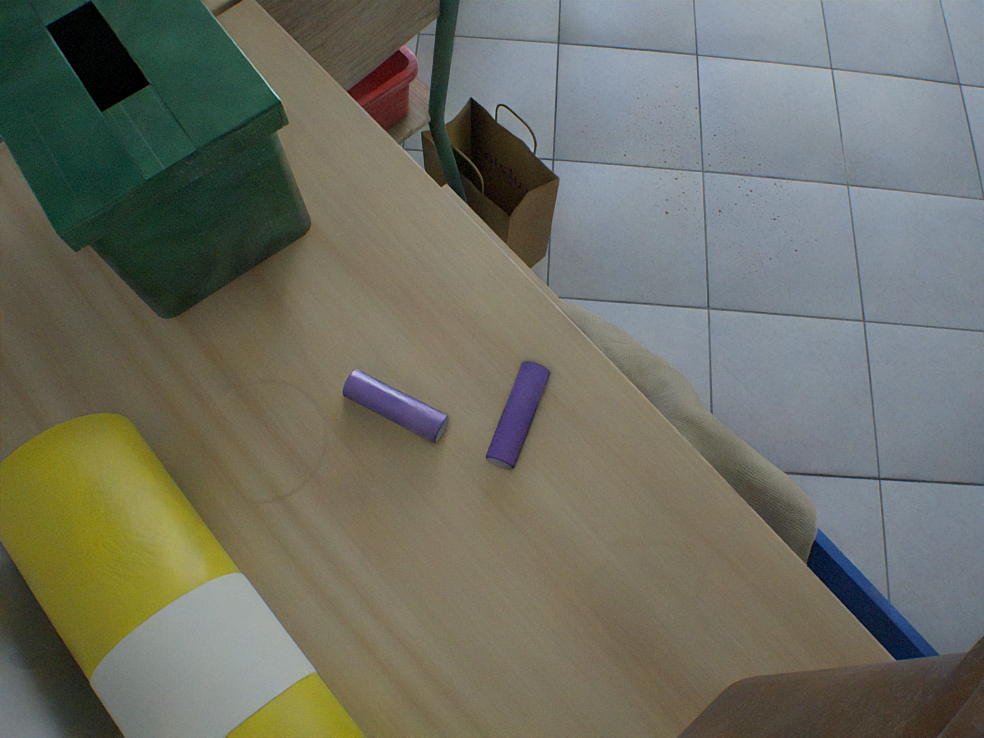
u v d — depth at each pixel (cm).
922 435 131.2
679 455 34.8
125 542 26.7
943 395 133.8
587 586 32.8
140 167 27.5
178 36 29.6
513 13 160.7
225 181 30.8
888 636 60.3
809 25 162.0
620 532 33.6
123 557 26.4
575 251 141.6
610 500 34.1
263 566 32.8
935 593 122.1
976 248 144.2
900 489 127.9
